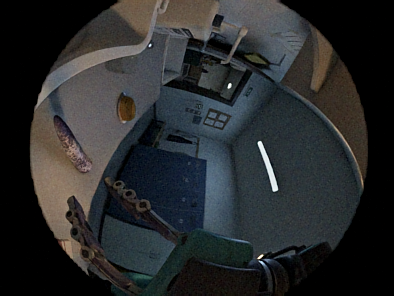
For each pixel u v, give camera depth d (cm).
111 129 23.9
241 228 171.7
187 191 155.7
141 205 7.0
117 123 26.4
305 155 91.8
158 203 128.4
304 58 8.2
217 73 553.3
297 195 87.9
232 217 188.4
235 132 296.9
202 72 557.3
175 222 118.4
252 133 242.2
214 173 251.6
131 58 17.4
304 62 8.9
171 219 119.5
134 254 64.2
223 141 339.0
